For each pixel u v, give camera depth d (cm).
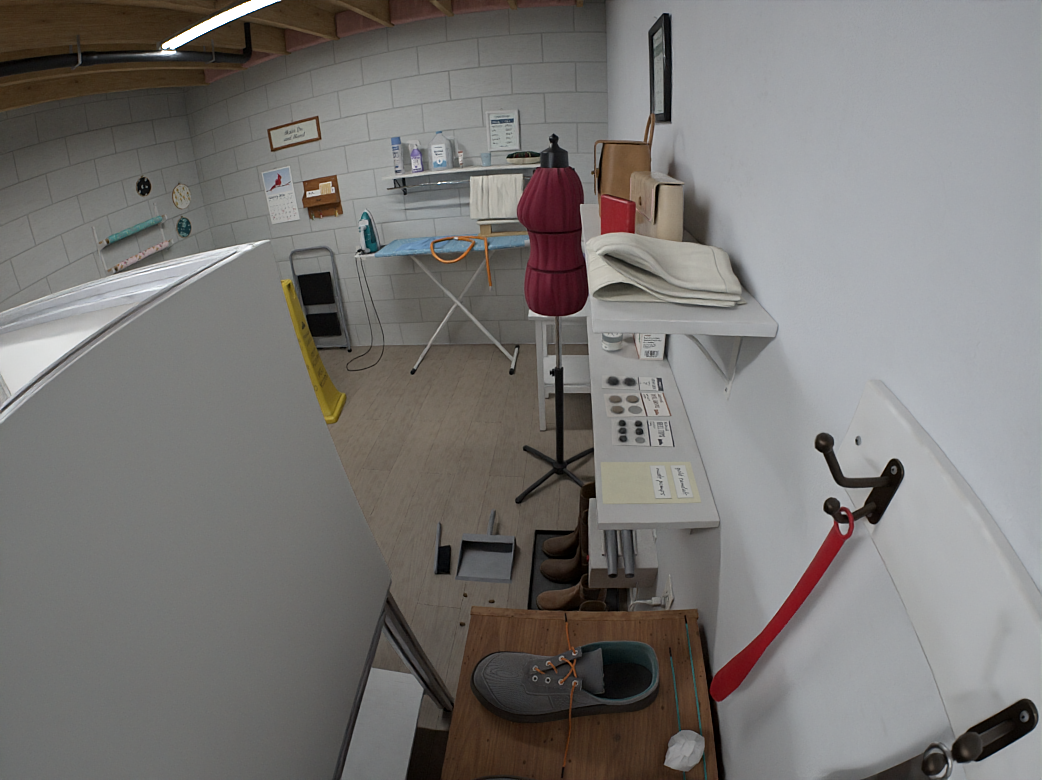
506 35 218.7
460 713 53.9
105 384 23.4
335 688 53.4
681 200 62.3
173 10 117.7
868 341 28.7
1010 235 13.6
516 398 276.6
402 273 314.5
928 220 20.2
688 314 47.8
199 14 134.9
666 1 76.0
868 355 28.7
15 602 13.0
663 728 50.2
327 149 263.6
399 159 255.2
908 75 18.3
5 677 10.2
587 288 155.1
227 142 257.2
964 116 14.7
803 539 37.9
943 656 15.3
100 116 162.7
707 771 43.5
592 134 251.4
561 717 52.0
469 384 292.9
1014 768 7.2
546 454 231.1
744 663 38.9
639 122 132.4
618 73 176.2
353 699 58.0
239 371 40.5
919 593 18.9
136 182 209.8
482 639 64.8
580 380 235.3
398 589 163.0
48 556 16.6
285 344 49.1
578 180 135.0
